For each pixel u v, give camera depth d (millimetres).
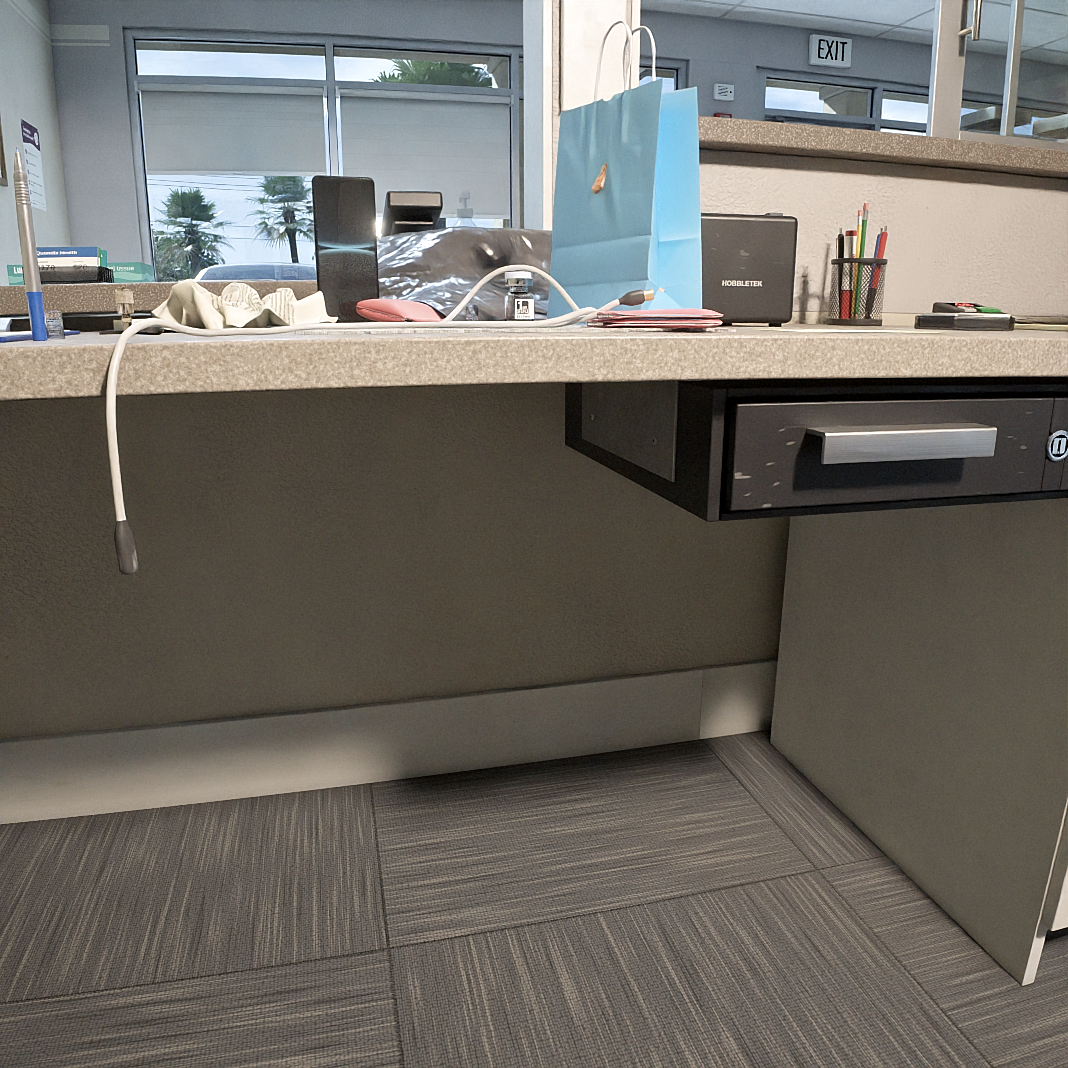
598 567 1359
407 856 1160
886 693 1132
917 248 1349
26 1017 864
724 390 610
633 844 1185
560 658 1386
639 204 713
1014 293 1418
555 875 1119
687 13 5189
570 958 969
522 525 1308
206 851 1164
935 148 1257
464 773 1375
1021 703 894
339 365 509
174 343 483
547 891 1087
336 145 4967
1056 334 777
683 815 1254
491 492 1281
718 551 1406
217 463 1171
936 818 1042
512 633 1353
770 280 950
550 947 987
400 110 4987
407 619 1302
